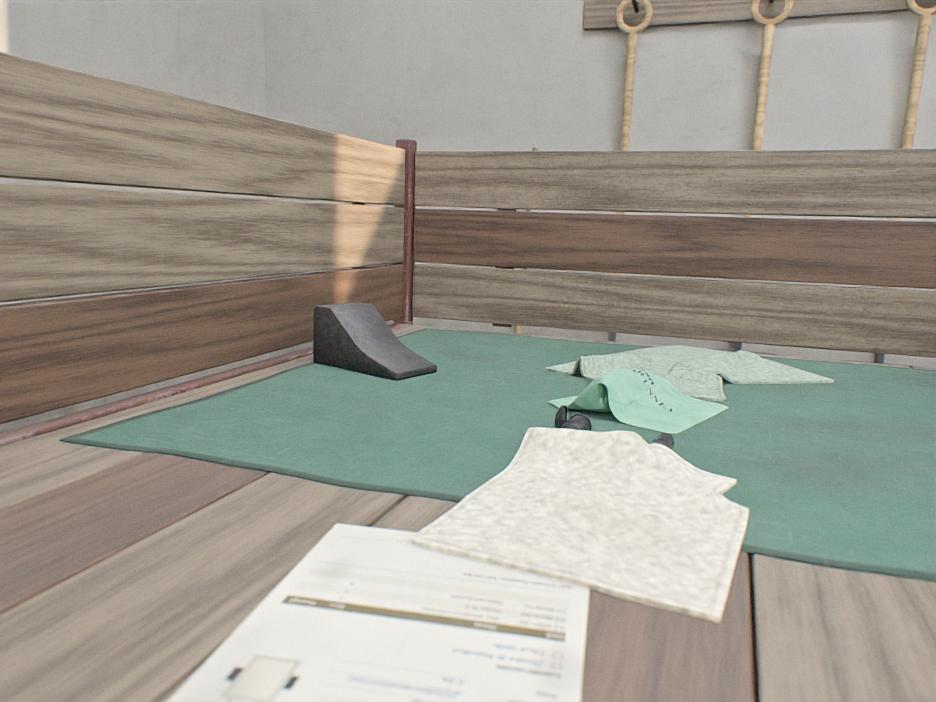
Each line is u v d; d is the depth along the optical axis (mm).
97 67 2322
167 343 1049
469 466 789
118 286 958
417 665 438
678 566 569
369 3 2913
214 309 1137
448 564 565
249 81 3018
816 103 2461
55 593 511
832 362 1482
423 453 828
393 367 1202
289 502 680
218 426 906
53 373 878
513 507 670
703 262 1573
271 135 1237
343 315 1269
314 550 582
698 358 1456
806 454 875
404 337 1616
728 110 2549
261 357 3250
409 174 1748
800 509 703
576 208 1644
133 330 988
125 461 784
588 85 2687
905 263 1454
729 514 659
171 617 484
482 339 1625
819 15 2408
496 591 527
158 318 1029
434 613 495
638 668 445
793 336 1537
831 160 1470
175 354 1066
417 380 1198
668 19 2550
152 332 1020
